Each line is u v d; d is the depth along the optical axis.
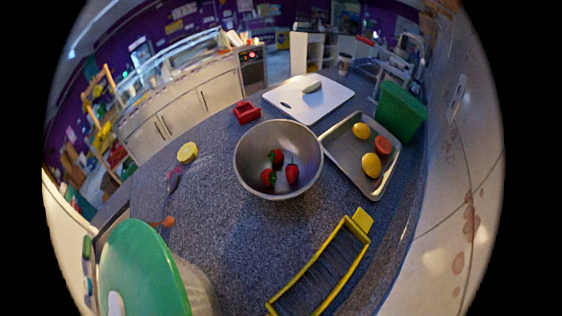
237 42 1.292
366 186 0.271
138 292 0.063
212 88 1.340
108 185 0.983
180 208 0.275
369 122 0.393
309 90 0.493
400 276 0.099
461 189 0.052
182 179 0.325
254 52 1.386
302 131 0.303
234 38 1.276
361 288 0.135
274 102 0.476
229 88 1.470
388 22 3.085
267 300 0.172
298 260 0.208
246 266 0.207
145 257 0.091
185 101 1.214
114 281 0.056
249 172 0.297
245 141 0.297
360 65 0.767
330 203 0.263
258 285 0.187
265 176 0.272
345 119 0.386
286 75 2.928
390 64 0.382
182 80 1.077
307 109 0.437
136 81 2.263
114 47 1.352
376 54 3.504
